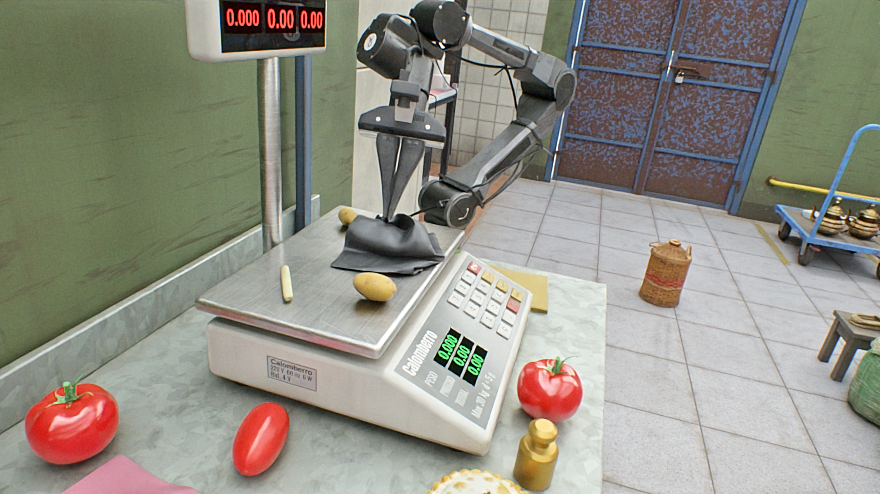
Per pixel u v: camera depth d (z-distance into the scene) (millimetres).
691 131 4194
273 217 680
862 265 3564
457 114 4664
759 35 3827
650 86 4164
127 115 598
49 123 511
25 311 526
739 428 1913
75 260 571
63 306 568
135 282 661
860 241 3356
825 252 3727
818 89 3810
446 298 675
